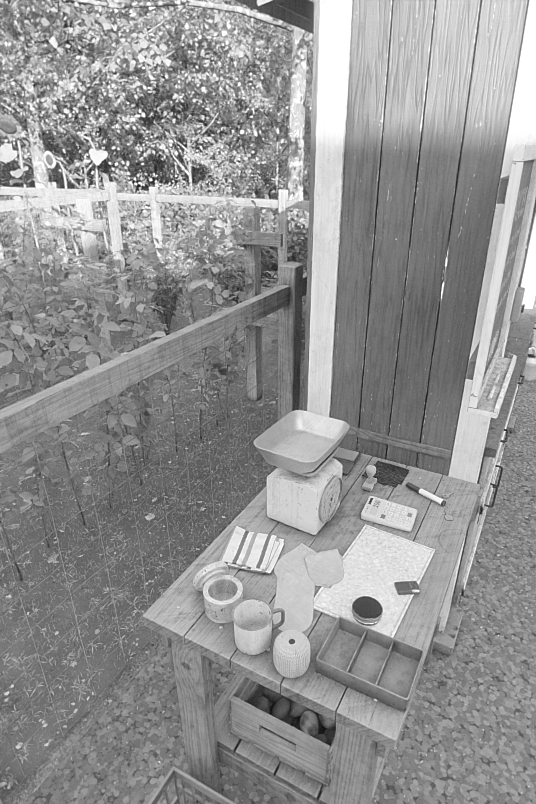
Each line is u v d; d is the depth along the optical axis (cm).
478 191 139.2
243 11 801.8
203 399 406.9
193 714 134.8
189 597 124.3
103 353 232.6
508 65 125.2
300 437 150.6
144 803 154.8
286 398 259.2
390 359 170.6
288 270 231.6
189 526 268.4
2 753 167.3
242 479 308.5
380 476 169.2
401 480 167.7
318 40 142.7
